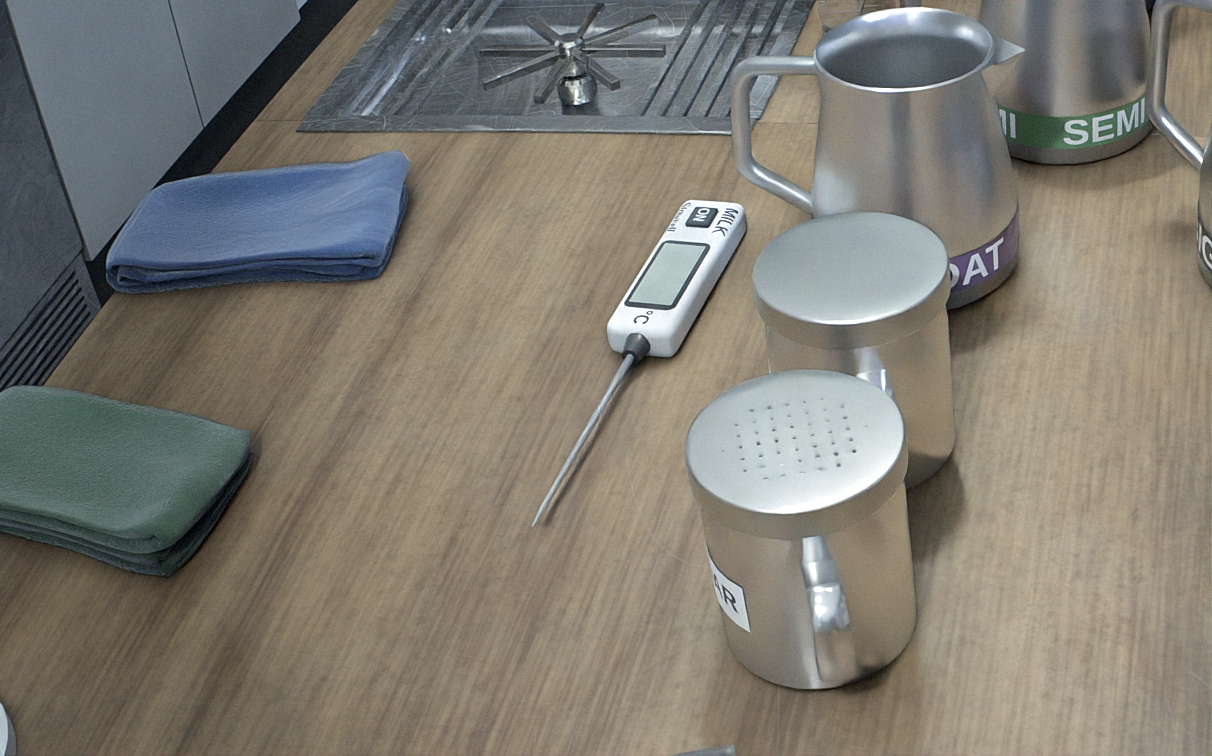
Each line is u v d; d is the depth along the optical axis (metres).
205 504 0.668
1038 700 0.610
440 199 0.873
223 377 0.760
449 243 0.840
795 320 0.639
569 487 0.699
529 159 0.900
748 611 0.595
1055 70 0.847
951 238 0.761
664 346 0.757
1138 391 0.741
